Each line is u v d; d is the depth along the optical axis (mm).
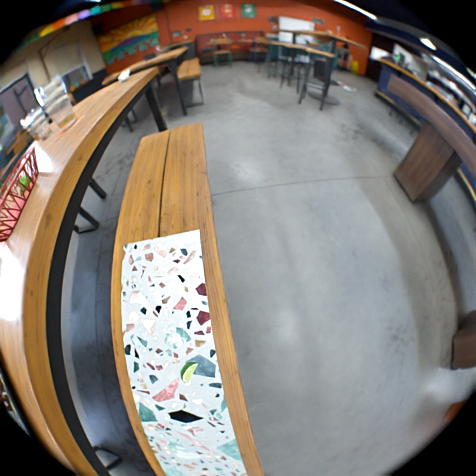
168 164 575
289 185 1072
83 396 472
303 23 2144
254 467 139
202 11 2057
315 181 1080
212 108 1702
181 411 237
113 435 355
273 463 311
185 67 1713
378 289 722
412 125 1769
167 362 296
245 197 1044
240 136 1361
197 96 1981
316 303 738
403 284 704
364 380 505
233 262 864
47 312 127
